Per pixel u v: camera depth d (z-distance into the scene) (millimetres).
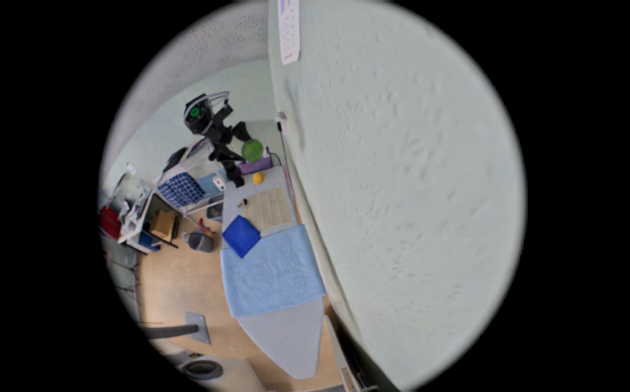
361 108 96
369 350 223
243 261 439
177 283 906
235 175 559
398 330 98
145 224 970
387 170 96
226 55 395
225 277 391
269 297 370
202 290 950
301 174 598
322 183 303
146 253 956
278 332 295
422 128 51
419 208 73
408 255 90
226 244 475
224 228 517
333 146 184
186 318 653
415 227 79
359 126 111
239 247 461
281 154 1523
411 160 69
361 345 316
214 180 769
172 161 651
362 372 435
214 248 1267
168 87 304
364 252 179
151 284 711
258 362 550
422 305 67
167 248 1154
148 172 730
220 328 728
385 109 72
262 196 610
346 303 406
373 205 132
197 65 326
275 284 399
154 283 750
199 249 1042
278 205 581
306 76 173
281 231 514
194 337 522
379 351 152
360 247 190
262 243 485
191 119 168
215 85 598
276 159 1559
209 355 413
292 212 566
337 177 207
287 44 172
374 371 179
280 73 380
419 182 68
